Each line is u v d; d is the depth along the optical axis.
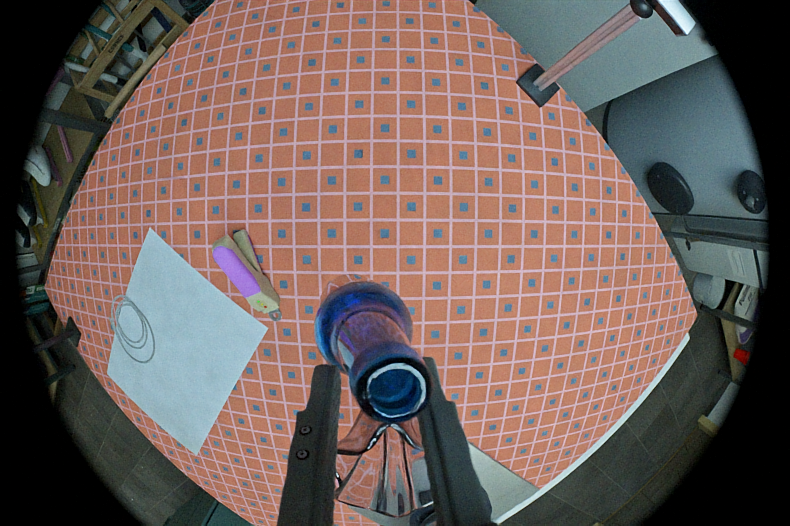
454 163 0.523
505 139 0.521
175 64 0.496
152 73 0.495
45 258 0.859
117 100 0.620
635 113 1.006
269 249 0.531
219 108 0.508
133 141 0.508
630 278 0.546
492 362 0.554
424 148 0.521
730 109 0.489
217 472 0.575
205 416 0.559
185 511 1.166
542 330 0.550
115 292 0.534
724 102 0.508
